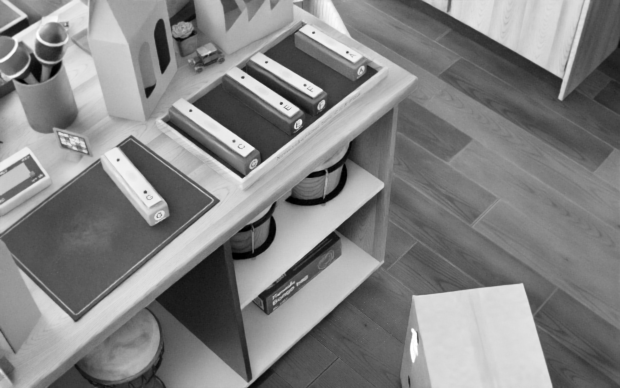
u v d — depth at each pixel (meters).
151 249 1.594
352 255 2.481
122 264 1.572
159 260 1.583
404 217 2.705
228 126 1.791
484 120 2.979
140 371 1.842
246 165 1.678
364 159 2.184
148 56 1.751
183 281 2.071
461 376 1.867
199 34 1.996
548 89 3.083
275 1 2.040
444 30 3.292
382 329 2.446
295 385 2.332
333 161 2.019
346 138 1.796
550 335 2.428
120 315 1.509
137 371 1.836
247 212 1.657
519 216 2.707
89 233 1.617
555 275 2.561
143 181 1.635
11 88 1.870
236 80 1.809
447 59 3.182
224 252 1.735
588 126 2.964
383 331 2.442
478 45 3.236
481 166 2.842
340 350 2.403
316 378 2.346
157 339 1.881
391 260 2.600
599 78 3.125
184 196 1.676
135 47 1.667
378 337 2.429
